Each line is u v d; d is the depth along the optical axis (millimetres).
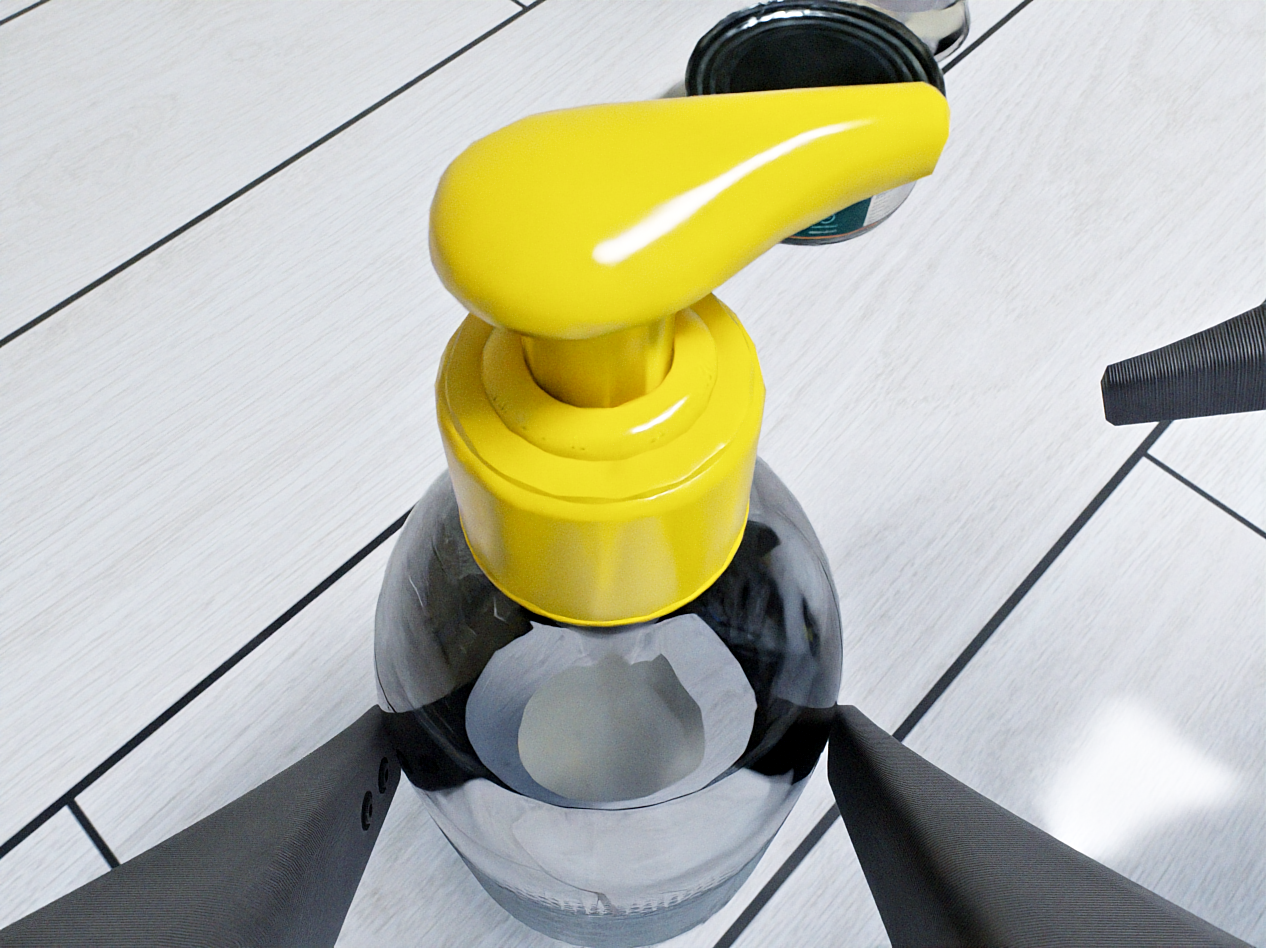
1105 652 257
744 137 63
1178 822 237
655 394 76
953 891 88
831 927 227
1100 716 249
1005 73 363
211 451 288
